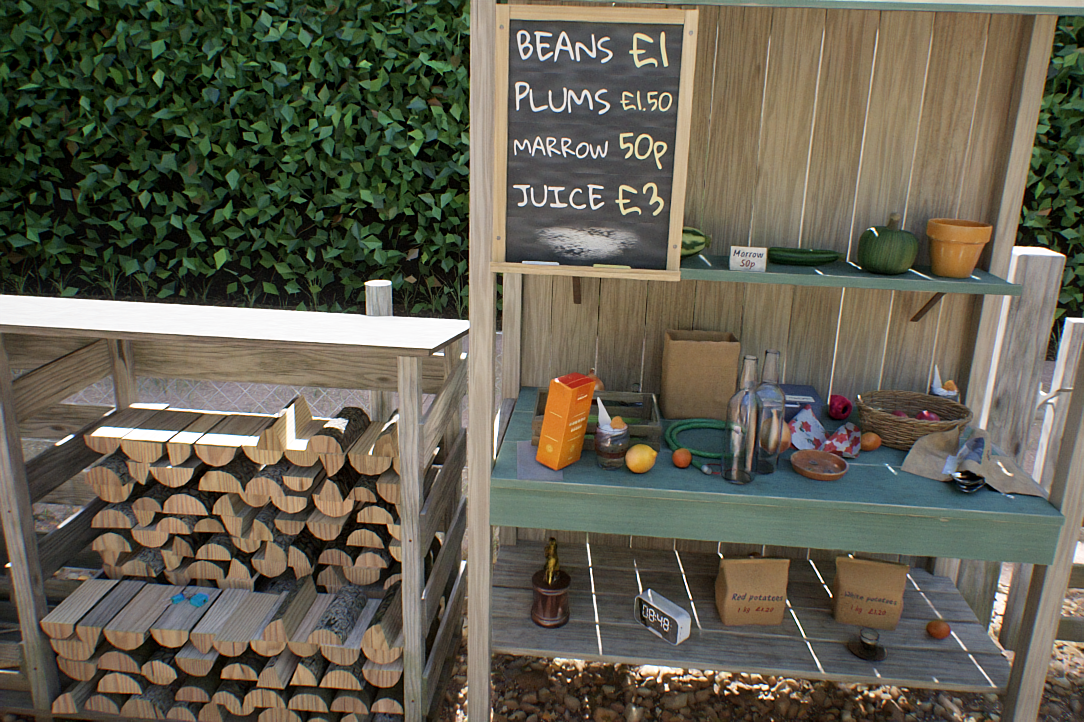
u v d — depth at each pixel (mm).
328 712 2033
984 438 1862
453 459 2128
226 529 2176
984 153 2013
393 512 2121
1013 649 2417
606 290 2181
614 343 2219
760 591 1995
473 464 1743
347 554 2141
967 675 1880
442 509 2016
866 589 2006
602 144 1524
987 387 2225
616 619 2036
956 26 1940
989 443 1848
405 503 1815
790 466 1826
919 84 1982
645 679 2377
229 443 2095
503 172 1542
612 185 1543
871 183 2053
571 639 1955
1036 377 2169
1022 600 2371
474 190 1584
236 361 2311
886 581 2006
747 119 2035
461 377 2181
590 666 2377
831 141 2033
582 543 2392
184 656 1981
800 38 1975
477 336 1664
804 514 1698
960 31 1943
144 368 2339
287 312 2246
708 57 2003
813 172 2057
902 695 2348
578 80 1496
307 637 1967
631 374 2239
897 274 1969
